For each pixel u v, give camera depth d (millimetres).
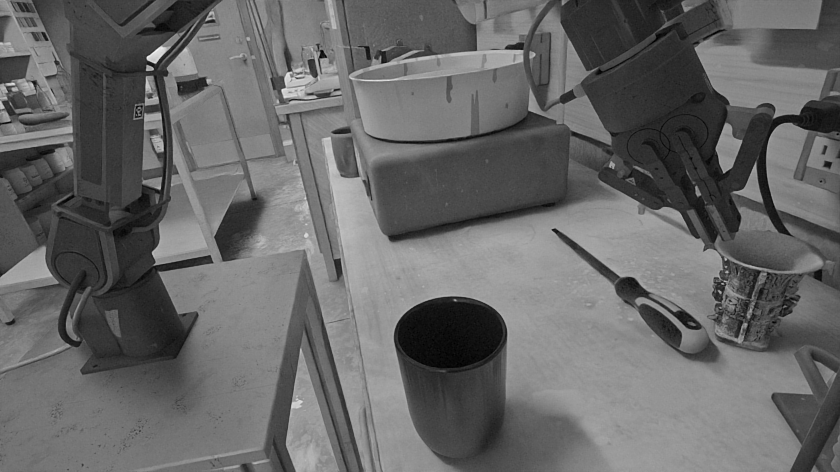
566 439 323
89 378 449
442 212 627
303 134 1863
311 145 1903
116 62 332
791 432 307
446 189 613
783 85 455
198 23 377
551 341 416
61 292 2455
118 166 375
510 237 607
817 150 392
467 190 621
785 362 362
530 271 526
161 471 347
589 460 306
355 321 482
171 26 363
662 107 301
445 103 573
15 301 2424
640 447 310
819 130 356
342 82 1570
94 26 308
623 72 300
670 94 297
